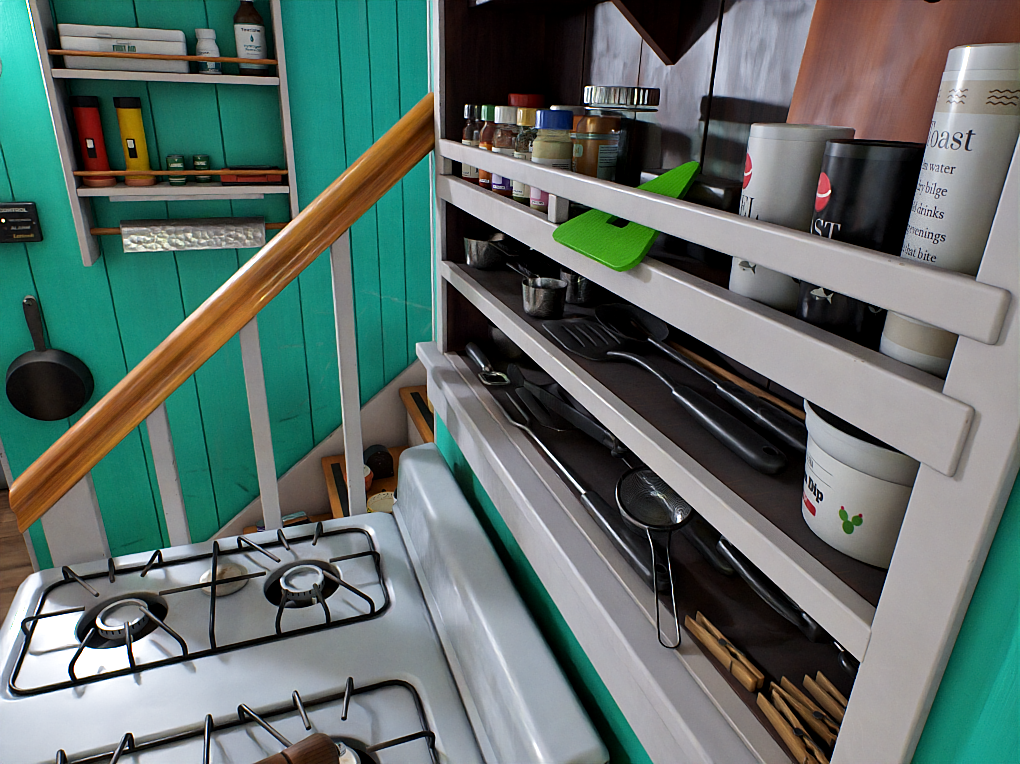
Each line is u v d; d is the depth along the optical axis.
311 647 0.839
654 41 0.656
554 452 0.780
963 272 0.285
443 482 0.993
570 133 0.752
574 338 0.707
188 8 1.468
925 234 0.295
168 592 0.887
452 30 0.897
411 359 1.963
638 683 0.503
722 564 0.581
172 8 1.458
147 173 1.462
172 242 1.547
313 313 1.813
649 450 0.502
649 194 0.464
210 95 1.543
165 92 1.511
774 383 0.589
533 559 0.746
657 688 0.480
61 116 1.374
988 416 0.261
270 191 1.560
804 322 0.362
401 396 1.930
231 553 1.010
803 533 0.399
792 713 0.444
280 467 1.944
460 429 0.979
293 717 0.750
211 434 1.837
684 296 0.435
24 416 1.655
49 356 1.589
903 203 0.325
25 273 1.544
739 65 0.587
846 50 0.455
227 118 1.572
